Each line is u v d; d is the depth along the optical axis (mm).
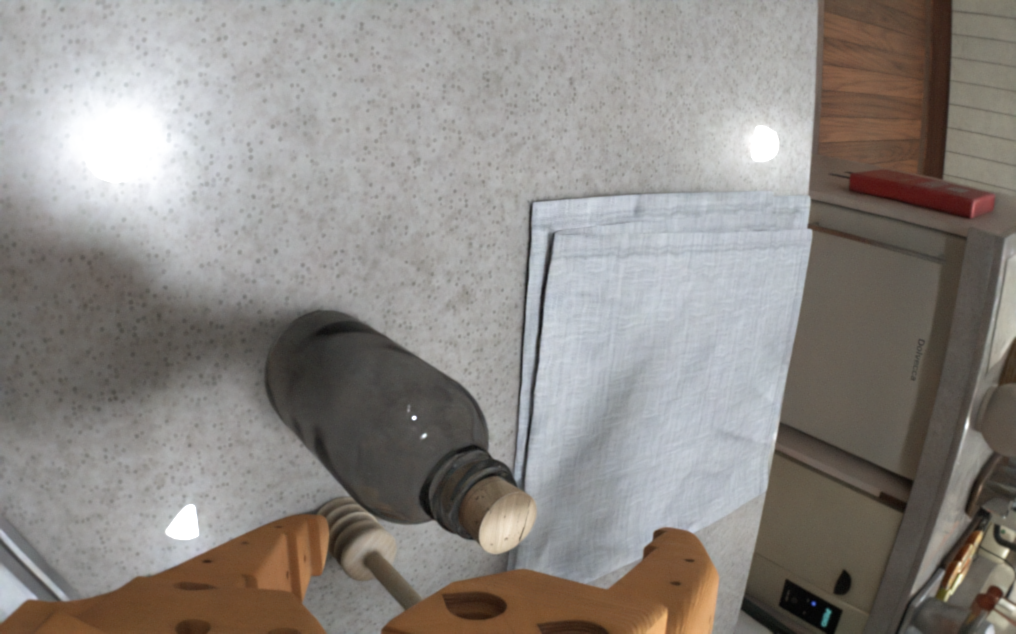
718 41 297
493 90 235
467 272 250
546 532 308
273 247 204
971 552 1468
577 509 317
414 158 224
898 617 1290
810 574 1496
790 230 369
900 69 2346
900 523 1286
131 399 187
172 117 174
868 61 2170
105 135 163
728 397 370
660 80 282
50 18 144
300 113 197
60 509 179
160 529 202
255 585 94
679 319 324
